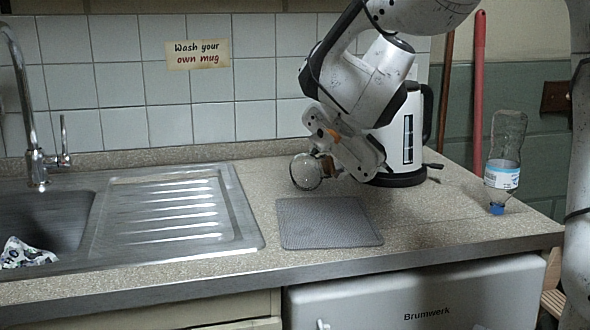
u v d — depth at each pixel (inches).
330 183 43.77
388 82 31.91
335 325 32.65
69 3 42.44
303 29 47.69
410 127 42.04
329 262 31.12
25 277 29.12
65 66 43.43
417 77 52.27
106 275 29.56
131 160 47.24
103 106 45.27
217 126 48.55
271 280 30.47
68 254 43.32
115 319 30.04
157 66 45.36
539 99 57.63
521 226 35.87
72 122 45.05
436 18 24.80
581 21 17.49
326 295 31.87
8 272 29.68
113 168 47.06
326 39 30.19
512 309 36.28
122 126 46.27
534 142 59.36
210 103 47.69
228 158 49.61
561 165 61.51
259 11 46.57
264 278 30.29
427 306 34.13
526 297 36.25
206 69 46.54
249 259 31.36
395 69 32.66
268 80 48.36
